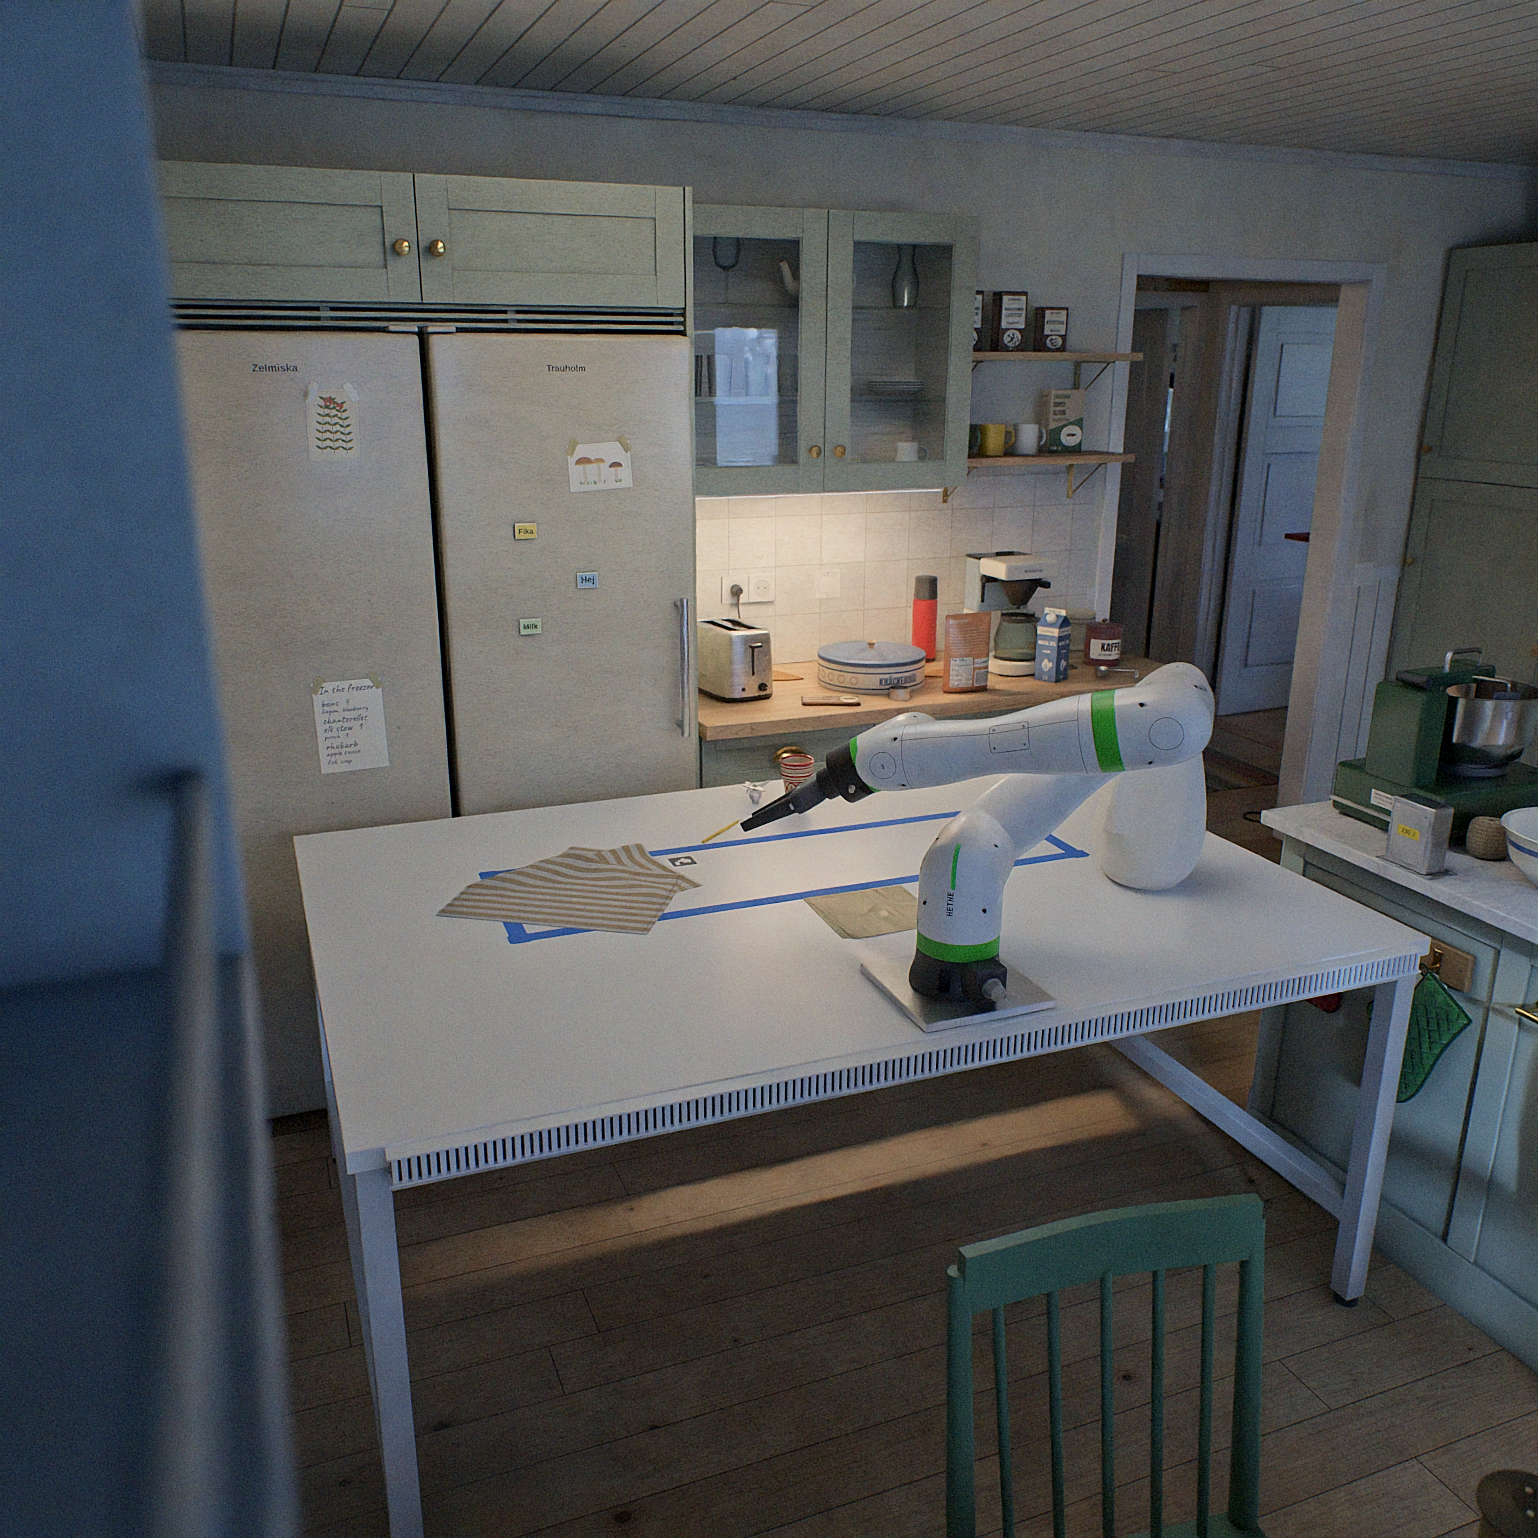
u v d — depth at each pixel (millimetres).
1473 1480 2231
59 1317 253
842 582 4098
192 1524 138
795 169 3702
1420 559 4840
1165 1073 3095
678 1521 2147
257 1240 276
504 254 2906
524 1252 2792
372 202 2775
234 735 2922
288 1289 2679
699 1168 3085
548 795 3233
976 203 3928
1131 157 4073
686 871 2705
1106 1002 2160
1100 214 4087
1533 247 4302
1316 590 4898
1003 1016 2103
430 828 2947
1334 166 4337
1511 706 2642
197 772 388
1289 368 6581
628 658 3212
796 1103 1949
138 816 386
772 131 3650
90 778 379
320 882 2641
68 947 389
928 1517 2156
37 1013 370
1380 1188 2567
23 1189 292
